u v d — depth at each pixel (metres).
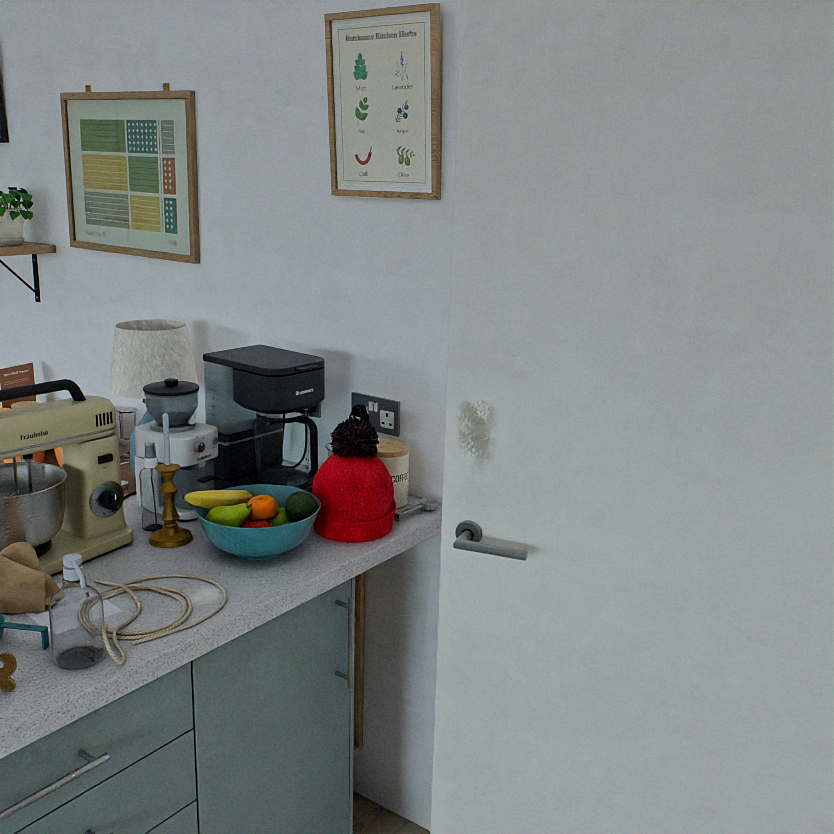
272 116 2.262
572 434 1.660
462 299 1.674
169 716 1.562
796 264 1.462
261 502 1.853
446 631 1.852
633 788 1.786
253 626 1.659
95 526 1.863
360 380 2.265
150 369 2.361
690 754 1.726
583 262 1.580
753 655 1.638
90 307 2.849
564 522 1.706
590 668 1.758
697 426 1.577
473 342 1.686
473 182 1.616
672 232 1.517
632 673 1.729
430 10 1.903
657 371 1.579
